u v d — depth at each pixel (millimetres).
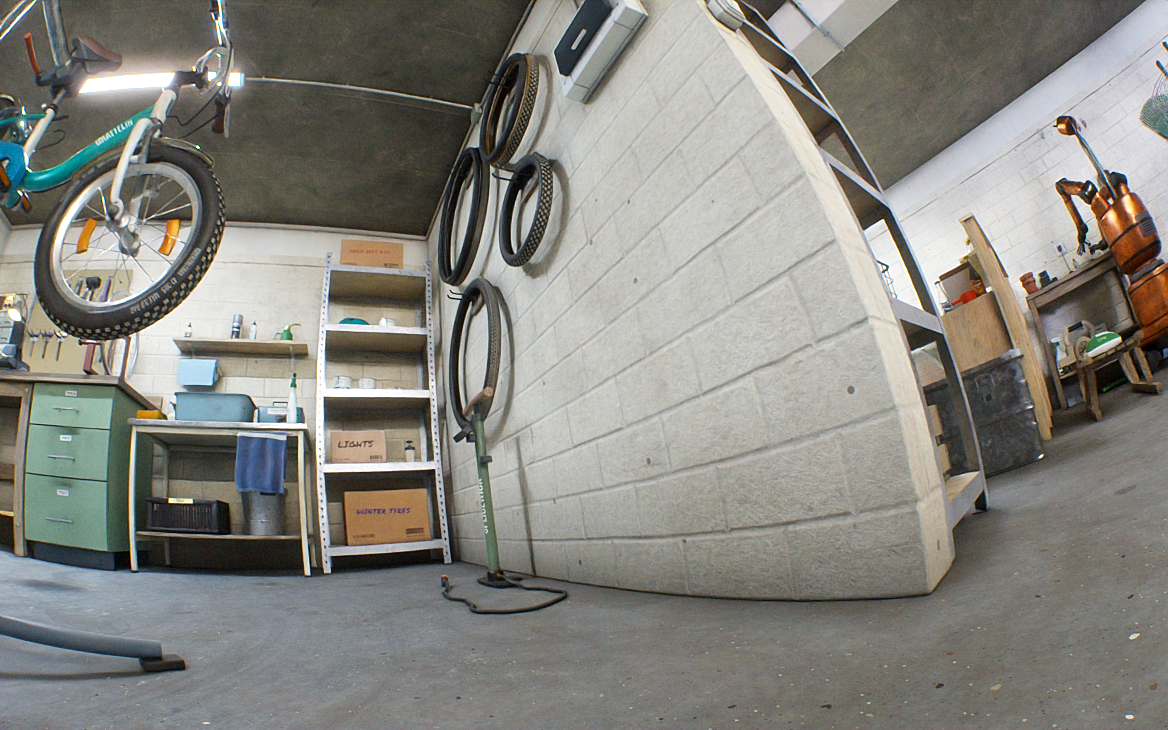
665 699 363
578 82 1104
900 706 209
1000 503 618
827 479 555
